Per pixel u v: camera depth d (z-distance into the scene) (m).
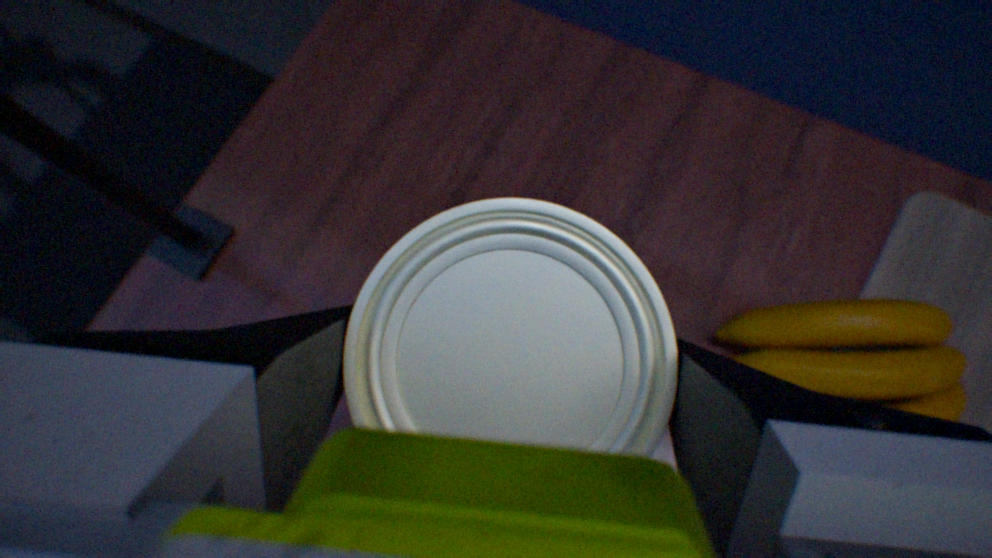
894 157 0.562
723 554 0.091
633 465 0.051
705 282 0.530
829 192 0.553
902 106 0.522
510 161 0.580
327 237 0.562
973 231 0.530
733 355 0.508
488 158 0.582
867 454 0.075
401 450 0.050
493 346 0.128
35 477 0.059
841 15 0.473
